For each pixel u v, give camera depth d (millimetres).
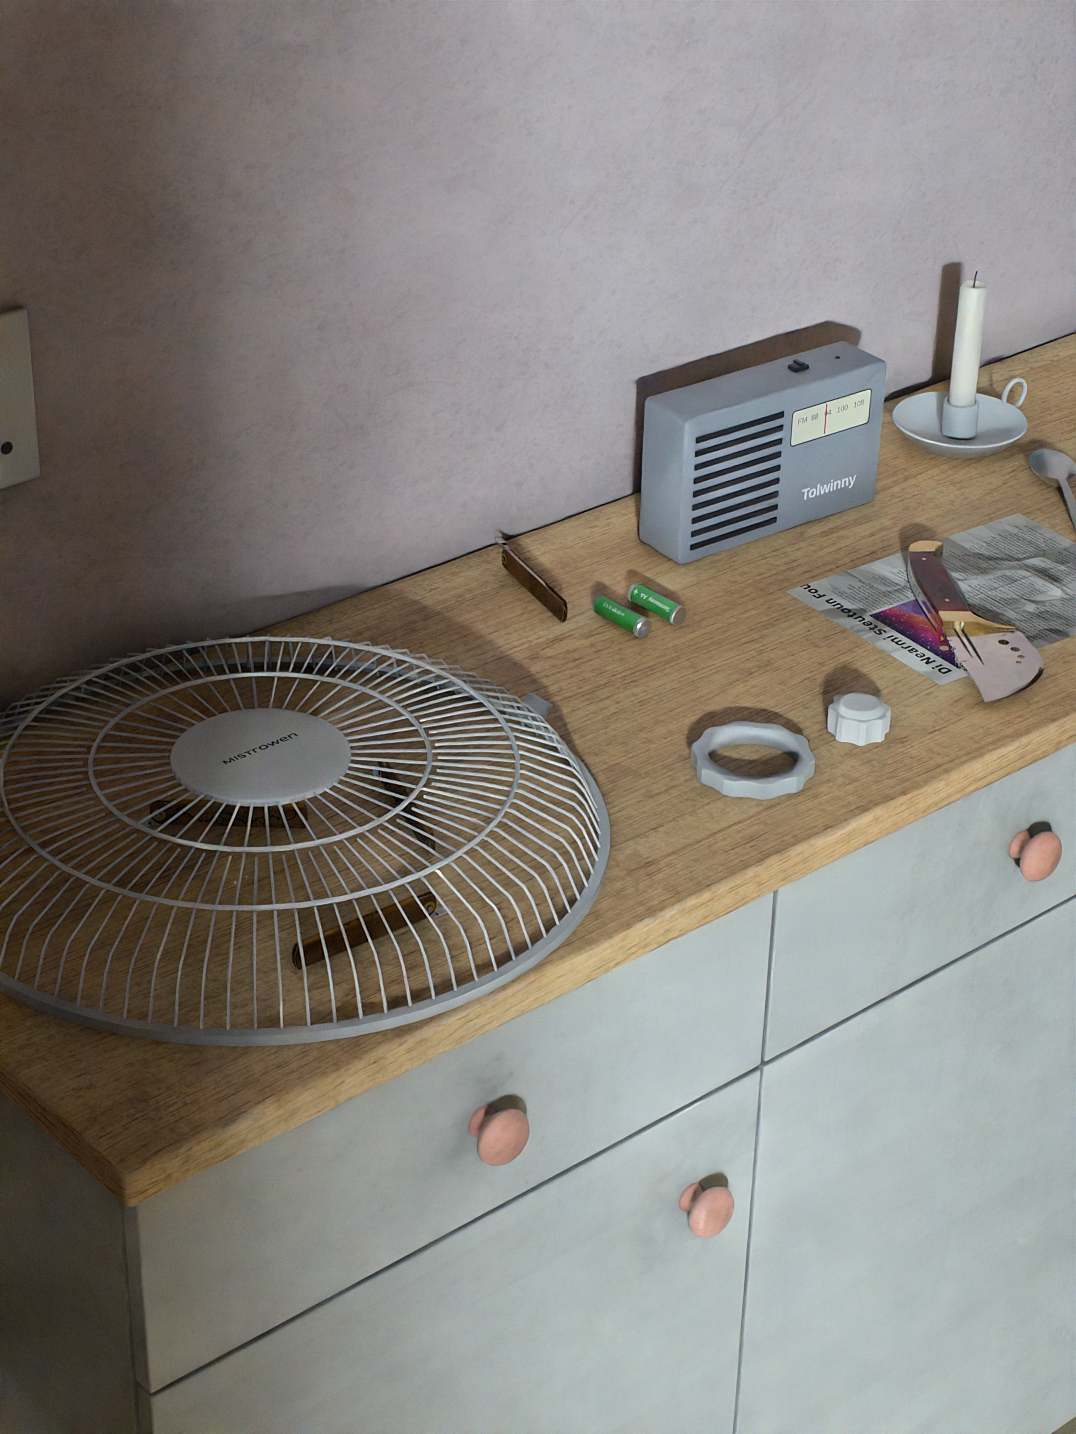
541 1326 1811
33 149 1710
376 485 2014
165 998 1605
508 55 1932
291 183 1852
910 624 2013
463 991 1605
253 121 1811
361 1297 1674
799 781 1809
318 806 1787
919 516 2167
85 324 1789
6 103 1685
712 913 1720
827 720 1880
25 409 1773
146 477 1872
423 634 1987
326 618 2005
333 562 2017
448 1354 1756
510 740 1759
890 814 1805
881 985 1915
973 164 2314
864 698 1876
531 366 2069
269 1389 1651
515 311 2035
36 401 1788
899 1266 2090
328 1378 1685
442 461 2048
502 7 1911
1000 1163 2129
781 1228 1958
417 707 1788
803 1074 1896
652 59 2024
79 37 1700
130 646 1923
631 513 2162
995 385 2390
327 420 1958
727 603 2037
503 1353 1795
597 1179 1786
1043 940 2035
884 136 2226
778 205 2176
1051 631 2008
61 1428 1703
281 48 1802
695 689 1926
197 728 1745
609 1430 1916
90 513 1853
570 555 2098
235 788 1684
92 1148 1492
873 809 1797
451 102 1915
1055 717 1903
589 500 2170
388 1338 1708
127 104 1742
